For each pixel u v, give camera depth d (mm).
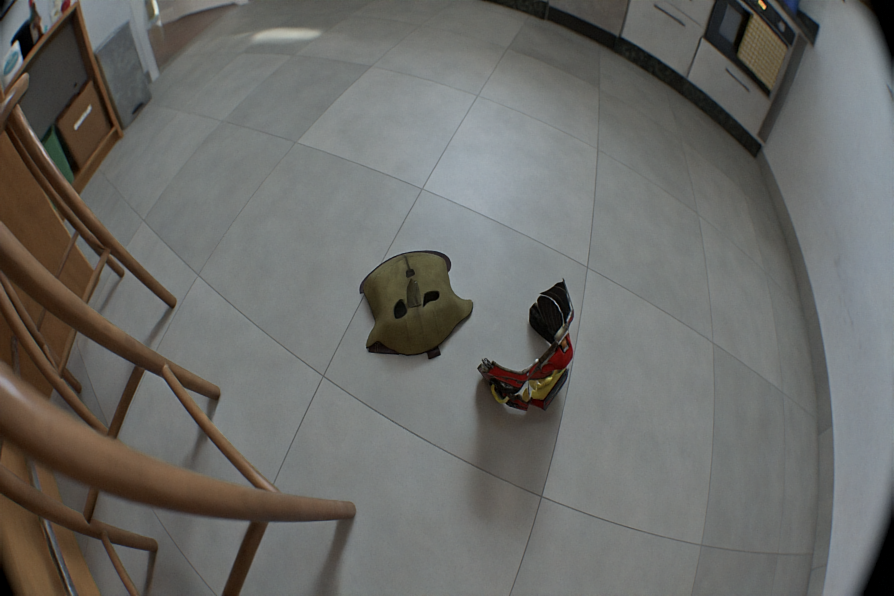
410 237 751
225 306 644
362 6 1535
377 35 1302
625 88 1259
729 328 677
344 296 674
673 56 1238
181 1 2029
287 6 1654
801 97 708
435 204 802
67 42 523
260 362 593
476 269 720
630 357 635
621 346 647
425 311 615
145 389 525
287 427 541
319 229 753
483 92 1071
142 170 888
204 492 181
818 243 648
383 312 627
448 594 428
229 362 586
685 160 1040
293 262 707
